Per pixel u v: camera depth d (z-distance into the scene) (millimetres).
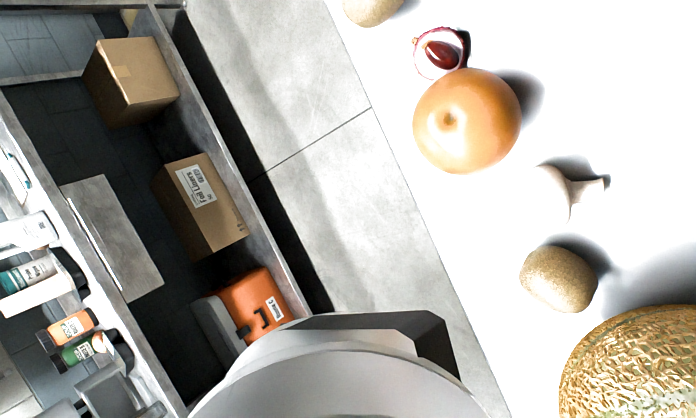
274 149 1826
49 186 1270
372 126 1403
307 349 76
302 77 1526
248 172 2048
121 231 1388
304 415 56
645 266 251
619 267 261
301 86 1549
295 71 1537
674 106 210
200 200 1767
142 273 1404
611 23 213
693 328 188
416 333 81
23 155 1242
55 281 1547
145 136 2190
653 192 232
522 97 257
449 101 229
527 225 291
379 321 93
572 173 256
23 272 1582
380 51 311
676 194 225
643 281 255
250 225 1866
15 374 1627
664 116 215
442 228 342
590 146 243
